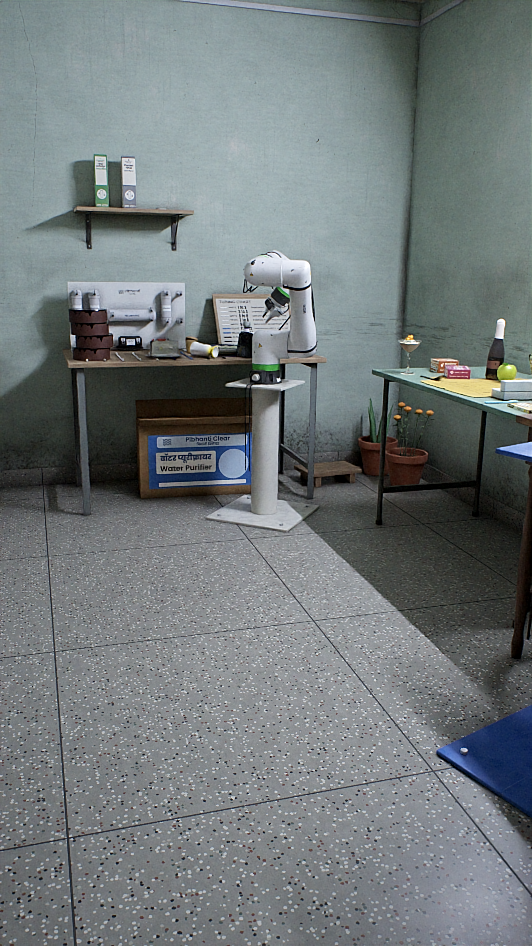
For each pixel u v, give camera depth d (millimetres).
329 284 4650
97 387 4422
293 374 4733
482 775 1954
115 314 4145
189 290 4427
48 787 1905
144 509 4061
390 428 5013
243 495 4332
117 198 4192
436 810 1844
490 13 3758
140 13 3994
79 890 1594
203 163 4270
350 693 2343
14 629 2719
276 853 1702
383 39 4369
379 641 2670
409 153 4580
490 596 3049
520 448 1825
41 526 3778
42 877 1626
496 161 3788
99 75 4015
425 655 2578
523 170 3590
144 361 3805
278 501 4189
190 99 4167
